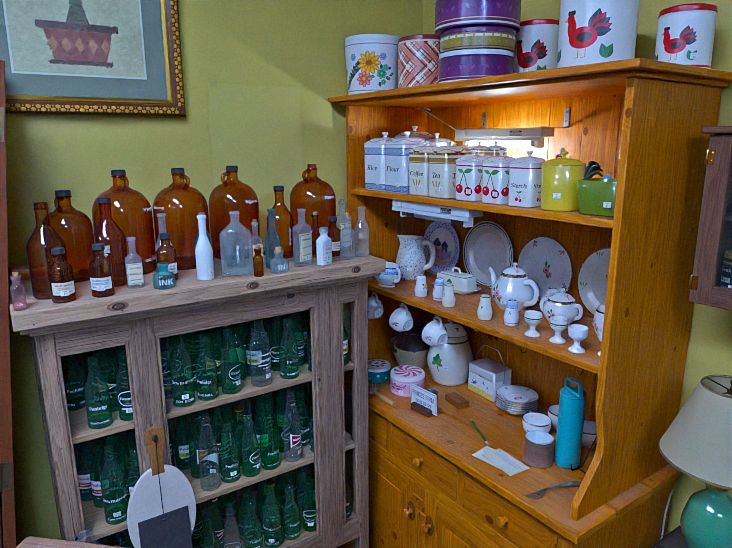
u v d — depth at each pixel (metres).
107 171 1.724
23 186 1.605
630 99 1.193
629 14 1.318
